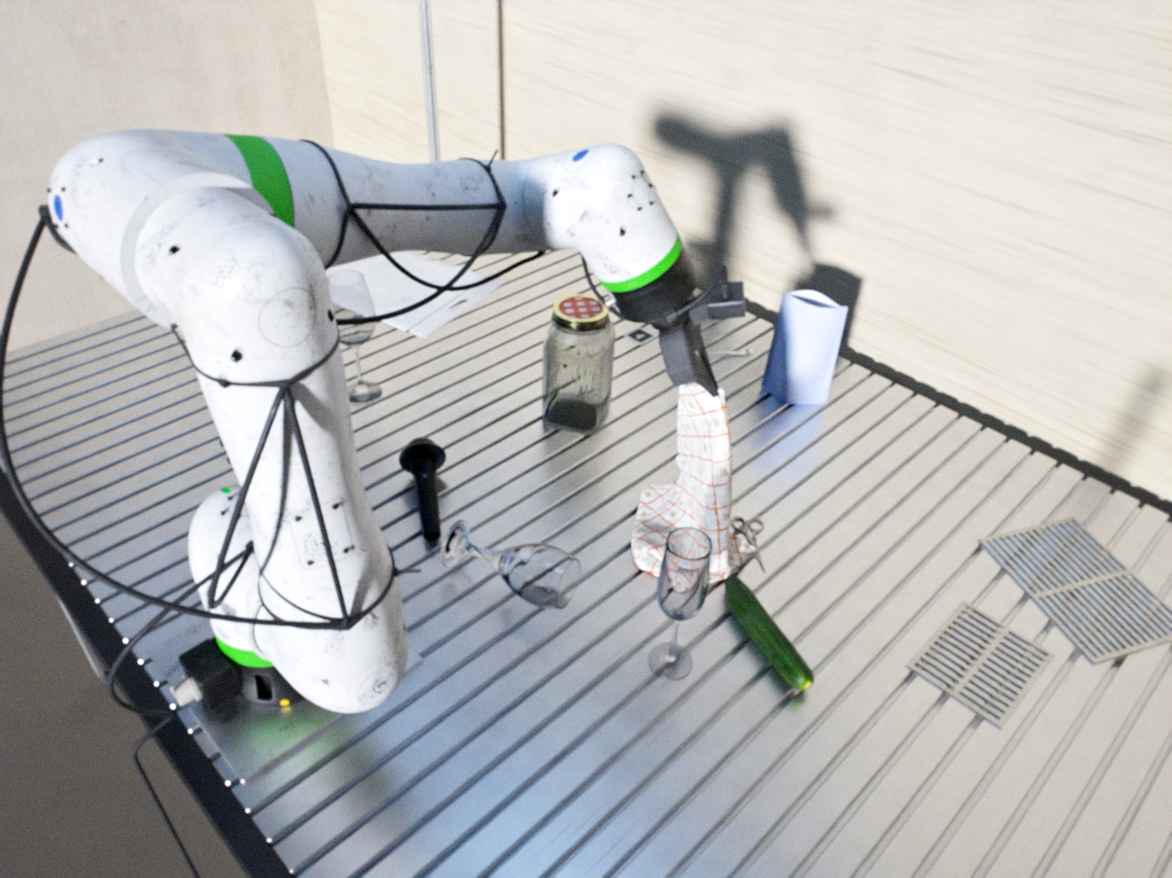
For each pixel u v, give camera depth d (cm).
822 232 171.6
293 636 77.8
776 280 184.9
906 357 169.5
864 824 96.0
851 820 96.3
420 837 93.0
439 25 231.4
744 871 92.7
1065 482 143.4
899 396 160.8
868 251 165.9
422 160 264.1
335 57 275.9
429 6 183.8
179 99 257.2
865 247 166.0
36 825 181.5
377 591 78.5
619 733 103.7
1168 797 99.8
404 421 149.2
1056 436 153.8
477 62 226.4
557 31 201.1
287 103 280.6
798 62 160.1
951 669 112.9
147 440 142.6
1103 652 115.6
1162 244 129.2
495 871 90.6
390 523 130.3
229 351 58.7
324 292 61.3
